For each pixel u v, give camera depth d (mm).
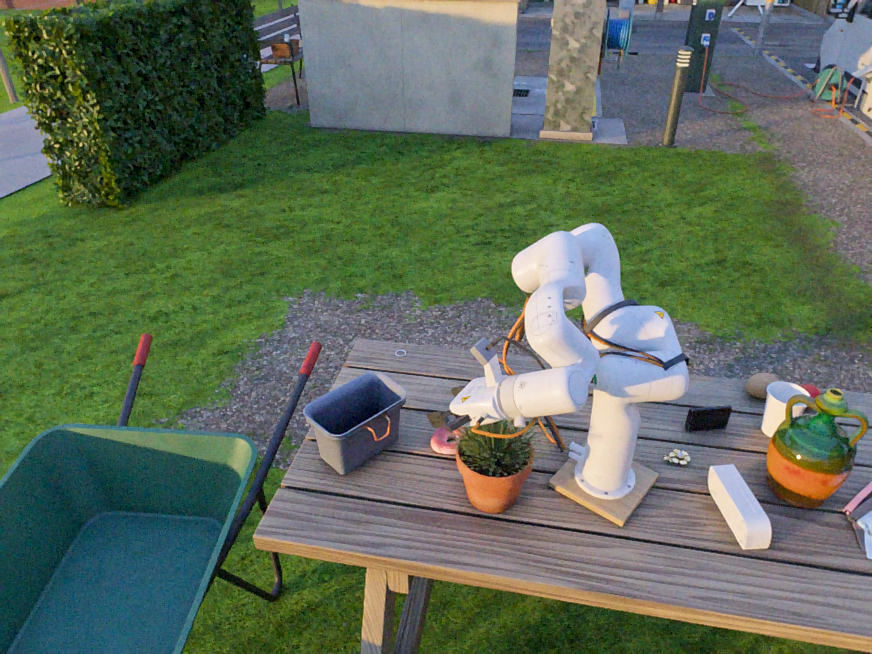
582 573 1191
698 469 1413
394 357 1770
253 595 1993
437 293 3560
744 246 4045
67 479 1716
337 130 6201
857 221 4364
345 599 1981
